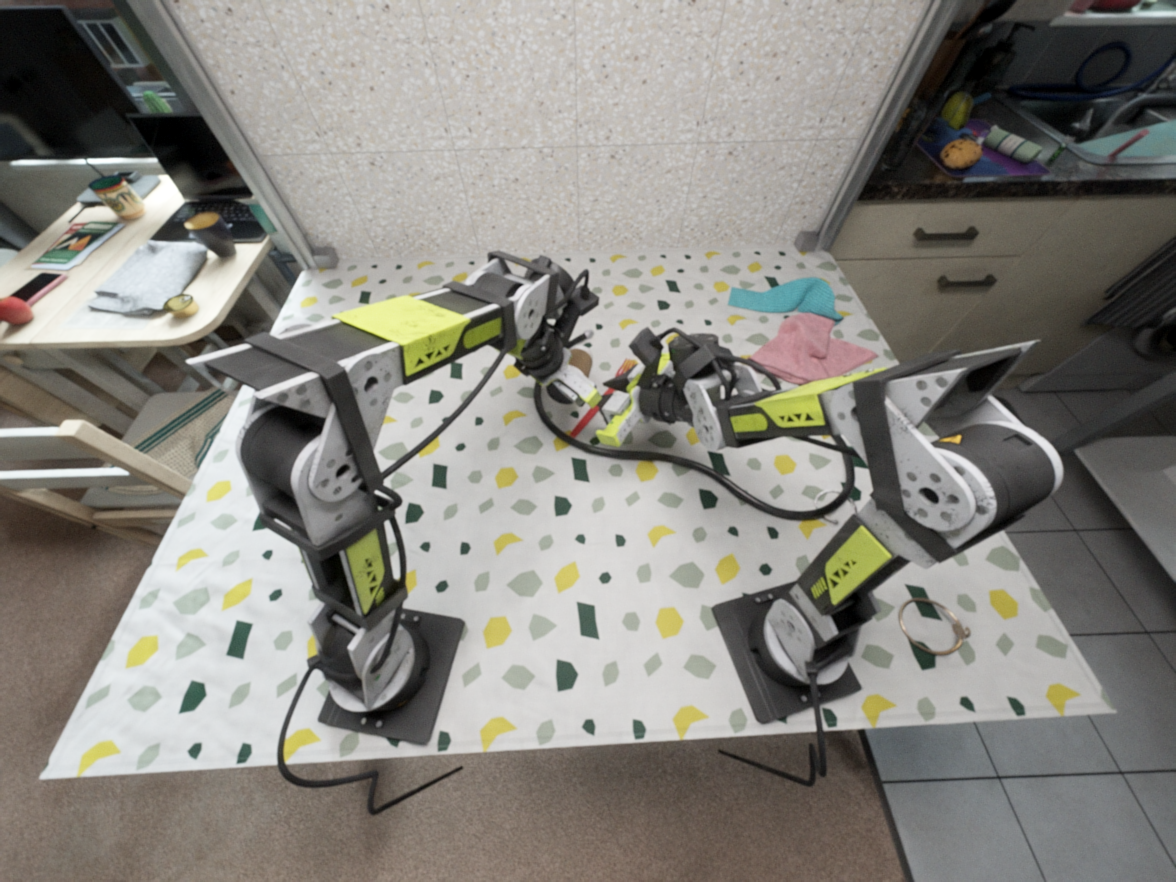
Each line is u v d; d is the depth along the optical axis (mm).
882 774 1114
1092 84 1338
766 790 1097
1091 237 1185
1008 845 1037
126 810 1082
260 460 265
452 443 738
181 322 1003
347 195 911
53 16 981
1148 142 1183
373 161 858
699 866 1020
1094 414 1758
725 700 526
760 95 796
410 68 737
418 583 606
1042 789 1096
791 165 905
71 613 1346
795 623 439
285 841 1048
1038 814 1069
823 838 1046
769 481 694
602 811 1076
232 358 242
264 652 558
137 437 1180
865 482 692
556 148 854
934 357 270
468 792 1098
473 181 900
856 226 1135
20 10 972
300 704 526
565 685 536
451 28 696
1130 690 1216
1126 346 1571
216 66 722
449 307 367
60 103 1120
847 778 1110
